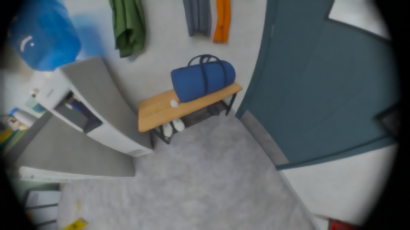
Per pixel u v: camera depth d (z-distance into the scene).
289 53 0.180
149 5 0.141
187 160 0.645
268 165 0.463
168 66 0.564
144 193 0.297
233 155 0.655
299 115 0.224
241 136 0.796
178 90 0.436
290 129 0.303
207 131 0.871
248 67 0.565
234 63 0.691
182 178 0.505
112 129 0.245
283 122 0.372
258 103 0.607
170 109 0.515
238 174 0.495
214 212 0.217
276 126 0.447
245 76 0.642
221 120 0.966
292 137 0.277
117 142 0.313
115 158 0.321
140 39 0.248
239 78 0.723
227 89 0.660
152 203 0.236
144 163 0.555
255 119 0.688
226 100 1.069
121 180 0.301
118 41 0.175
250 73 0.575
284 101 0.342
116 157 0.341
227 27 0.434
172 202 0.293
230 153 0.675
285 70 0.263
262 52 0.362
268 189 0.251
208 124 0.933
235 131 0.849
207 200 0.328
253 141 0.728
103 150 0.234
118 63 0.301
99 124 0.165
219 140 0.790
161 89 0.671
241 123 0.918
